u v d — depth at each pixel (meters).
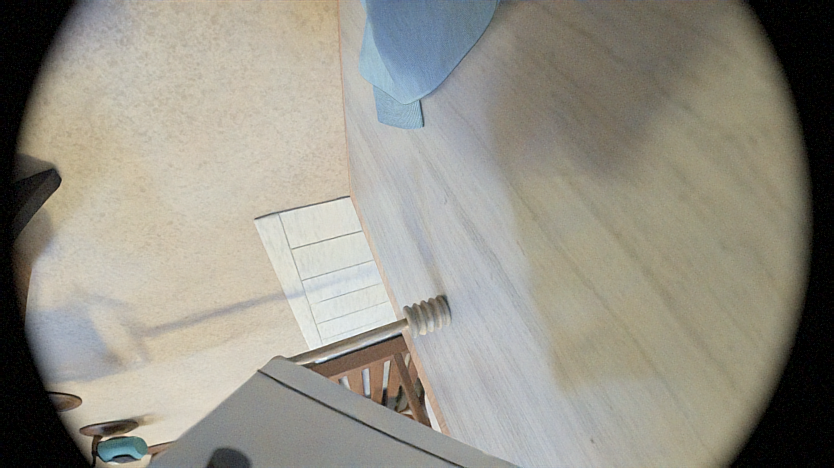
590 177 0.088
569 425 0.121
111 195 0.355
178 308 0.551
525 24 0.095
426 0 0.139
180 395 0.815
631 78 0.070
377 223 0.357
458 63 0.131
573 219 0.098
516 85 0.106
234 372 0.822
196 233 0.448
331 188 0.482
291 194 0.462
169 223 0.418
